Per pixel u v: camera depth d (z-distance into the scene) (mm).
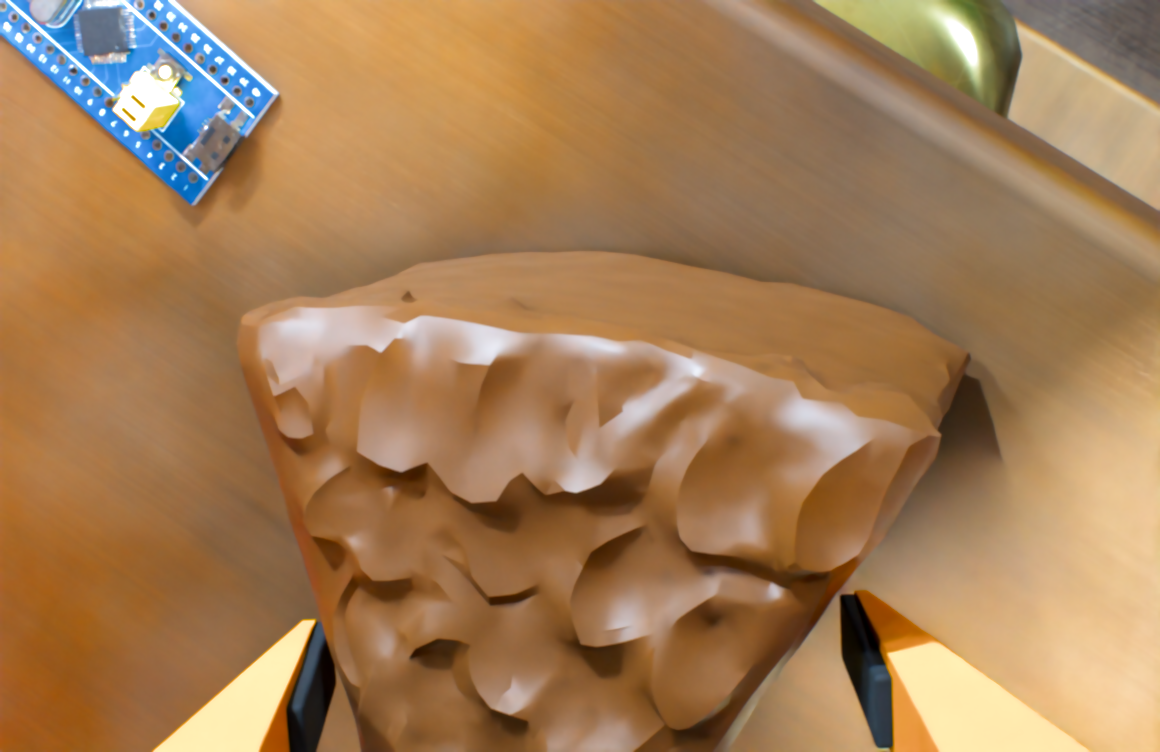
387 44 315
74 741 353
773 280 305
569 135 310
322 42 318
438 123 315
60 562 348
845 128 298
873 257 300
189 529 340
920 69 312
